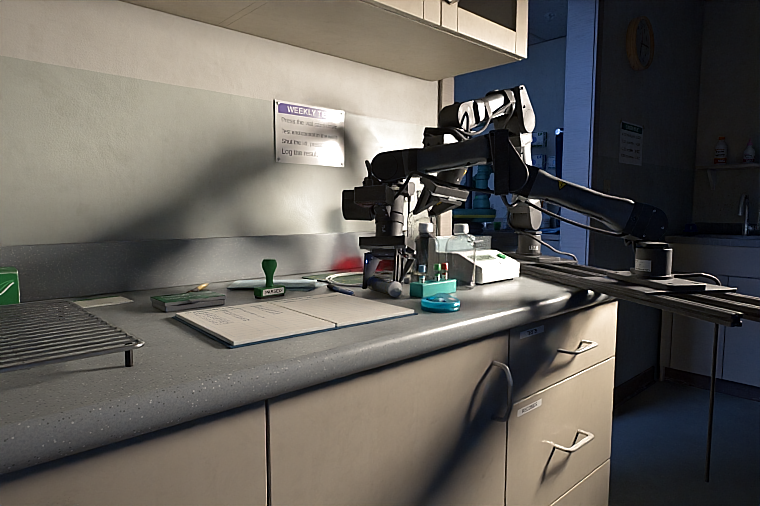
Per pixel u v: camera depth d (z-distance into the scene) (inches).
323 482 24.40
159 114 40.49
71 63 36.15
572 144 94.01
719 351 112.70
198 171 42.97
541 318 36.02
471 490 32.93
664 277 36.34
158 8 39.36
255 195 46.77
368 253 40.91
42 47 34.92
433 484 30.19
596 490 46.60
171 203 41.61
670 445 89.45
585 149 92.26
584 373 43.20
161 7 39.16
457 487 31.86
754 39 122.95
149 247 39.91
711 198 131.52
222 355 22.40
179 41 41.17
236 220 45.64
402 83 58.63
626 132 102.06
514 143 51.13
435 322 28.98
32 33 34.49
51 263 35.48
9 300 29.74
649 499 72.83
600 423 46.19
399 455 27.97
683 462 83.47
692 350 116.64
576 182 93.87
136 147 39.49
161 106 40.55
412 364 28.19
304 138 49.83
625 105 101.17
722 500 72.64
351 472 25.61
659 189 117.16
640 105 106.31
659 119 114.19
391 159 40.39
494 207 180.72
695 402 109.32
